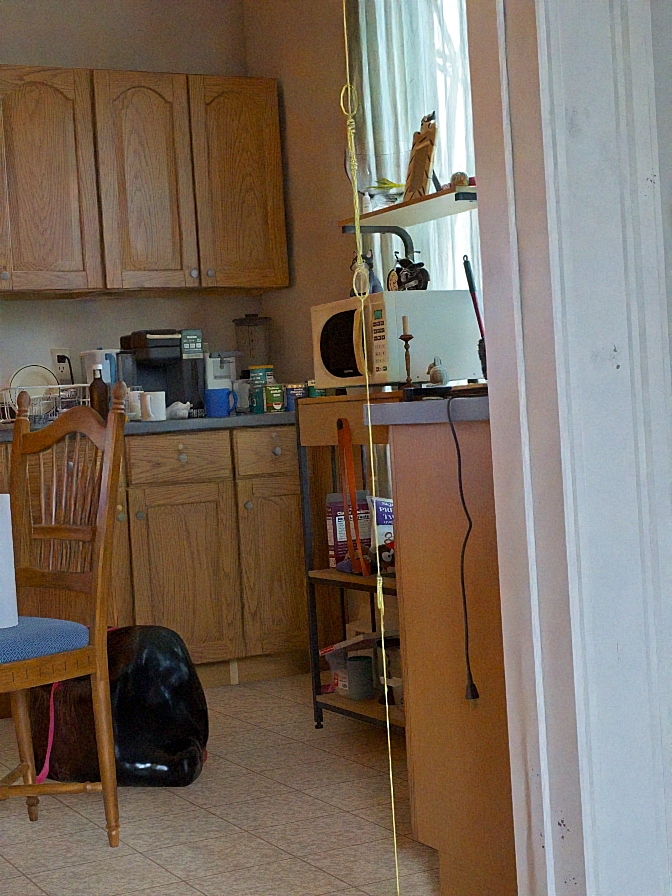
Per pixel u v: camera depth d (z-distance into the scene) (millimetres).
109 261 5248
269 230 5536
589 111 2129
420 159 4234
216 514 5110
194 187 5405
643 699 2166
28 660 3114
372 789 3668
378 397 3971
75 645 3217
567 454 2110
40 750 3992
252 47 5792
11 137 5097
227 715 4700
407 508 2802
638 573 2163
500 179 2174
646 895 2166
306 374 5572
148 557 4989
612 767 2140
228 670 5235
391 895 2858
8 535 3252
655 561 2169
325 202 5353
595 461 2130
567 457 2110
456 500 2650
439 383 3941
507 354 2188
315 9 5324
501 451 2239
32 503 4812
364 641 4234
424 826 2824
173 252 5359
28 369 5264
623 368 2153
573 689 2120
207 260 5416
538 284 2130
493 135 2182
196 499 5068
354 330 4055
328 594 5314
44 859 3242
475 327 4084
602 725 2132
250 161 5496
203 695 3998
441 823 2768
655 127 2169
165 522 5018
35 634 3166
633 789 2156
